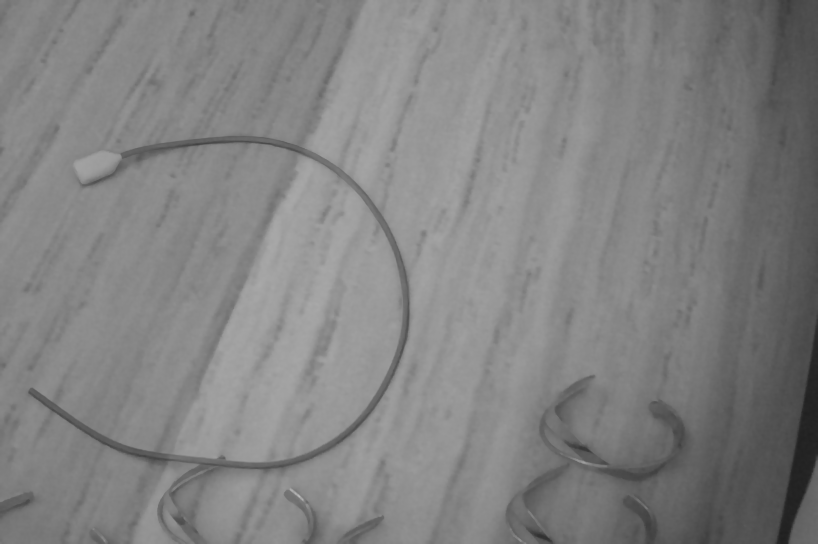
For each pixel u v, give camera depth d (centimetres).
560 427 59.3
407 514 57.8
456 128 71.0
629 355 62.8
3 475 58.5
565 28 75.7
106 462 59.1
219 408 60.8
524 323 63.8
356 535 57.2
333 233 66.8
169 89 72.2
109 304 64.0
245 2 76.2
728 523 57.4
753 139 71.1
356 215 67.5
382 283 65.1
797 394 61.4
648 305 64.5
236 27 75.0
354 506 58.0
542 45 74.8
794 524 57.0
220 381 61.7
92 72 72.8
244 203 67.8
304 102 71.8
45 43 74.0
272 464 58.3
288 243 66.4
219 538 57.0
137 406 60.8
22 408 60.6
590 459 58.7
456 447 59.8
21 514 57.4
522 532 57.3
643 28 75.9
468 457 59.5
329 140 70.3
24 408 60.6
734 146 70.7
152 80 72.5
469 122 71.2
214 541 56.9
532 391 61.6
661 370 62.3
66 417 60.0
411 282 65.1
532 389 61.6
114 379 61.6
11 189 68.0
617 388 61.7
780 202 68.5
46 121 70.7
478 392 61.5
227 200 67.8
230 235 66.6
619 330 63.6
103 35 74.4
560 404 61.2
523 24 75.7
